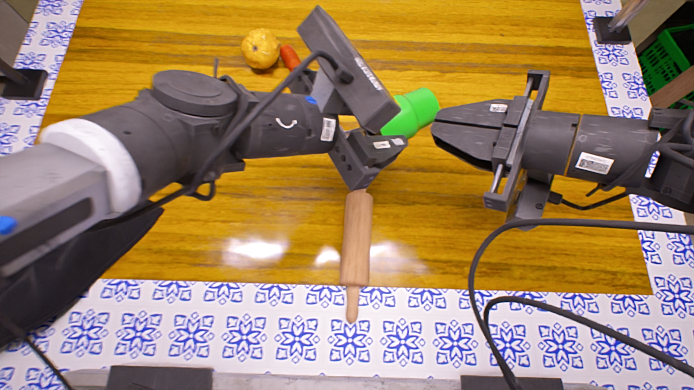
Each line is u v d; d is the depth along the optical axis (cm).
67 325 51.1
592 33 69.9
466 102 64.2
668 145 22.4
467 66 66.8
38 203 15.8
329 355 50.3
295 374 49.5
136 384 44.5
